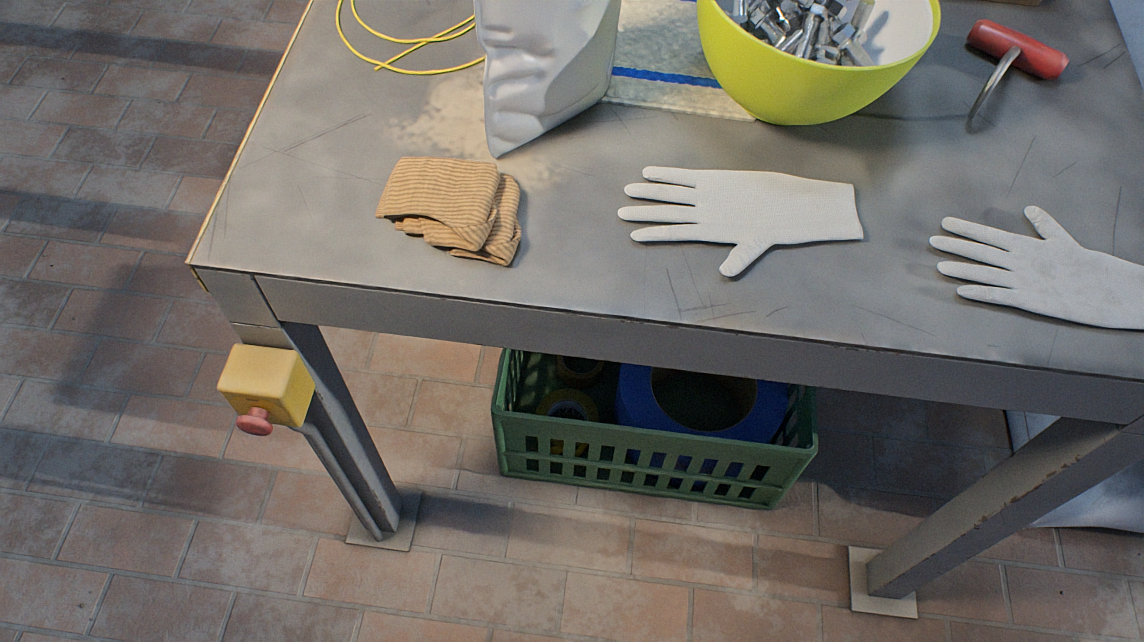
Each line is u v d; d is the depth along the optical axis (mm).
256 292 772
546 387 1631
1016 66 910
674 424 1431
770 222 778
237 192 789
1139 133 870
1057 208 809
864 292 747
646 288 742
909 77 906
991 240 769
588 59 779
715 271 754
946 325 730
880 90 745
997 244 769
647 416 1438
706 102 868
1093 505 1401
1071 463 869
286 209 779
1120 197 819
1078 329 732
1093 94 901
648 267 755
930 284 754
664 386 1640
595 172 816
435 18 936
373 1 950
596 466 1424
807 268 759
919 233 786
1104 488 1399
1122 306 736
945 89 897
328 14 935
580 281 744
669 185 792
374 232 767
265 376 845
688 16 945
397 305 760
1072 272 758
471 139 834
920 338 722
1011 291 735
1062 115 881
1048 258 764
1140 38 1428
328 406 1006
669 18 942
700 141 843
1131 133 870
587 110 863
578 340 773
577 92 807
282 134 832
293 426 900
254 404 858
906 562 1274
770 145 843
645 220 773
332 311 785
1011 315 738
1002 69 813
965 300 745
